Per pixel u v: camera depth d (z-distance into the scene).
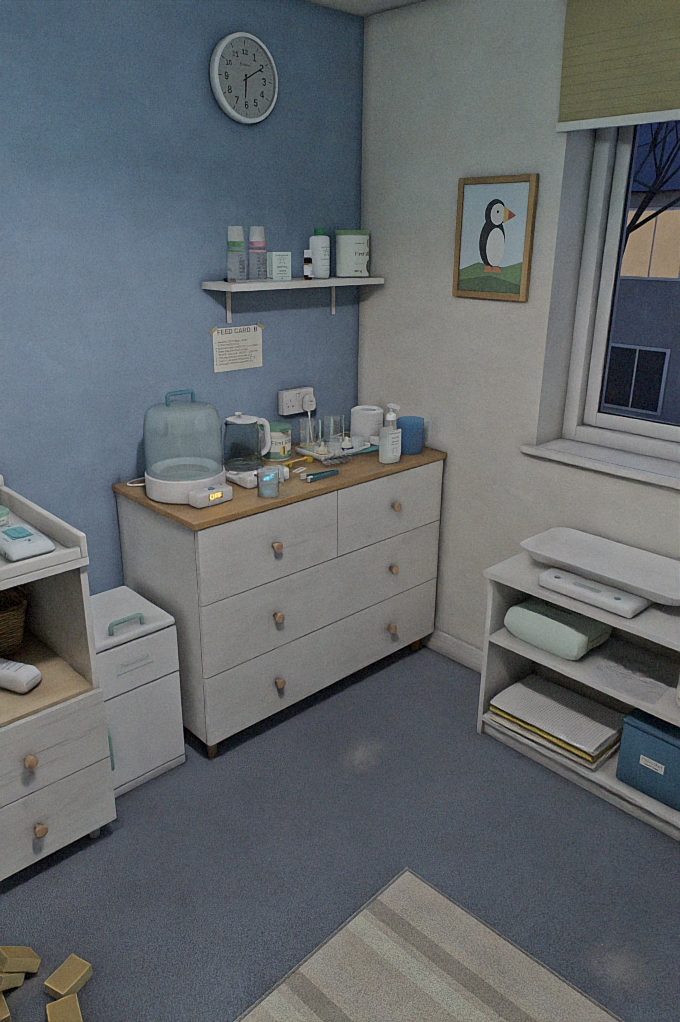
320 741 2.584
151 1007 1.701
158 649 2.288
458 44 2.459
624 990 1.748
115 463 2.474
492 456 2.726
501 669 2.611
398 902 1.961
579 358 2.567
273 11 2.459
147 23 2.196
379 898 1.972
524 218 2.408
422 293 2.791
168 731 2.397
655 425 2.466
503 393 2.631
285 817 2.248
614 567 2.332
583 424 2.656
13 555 1.802
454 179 2.582
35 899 1.971
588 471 2.460
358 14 2.674
